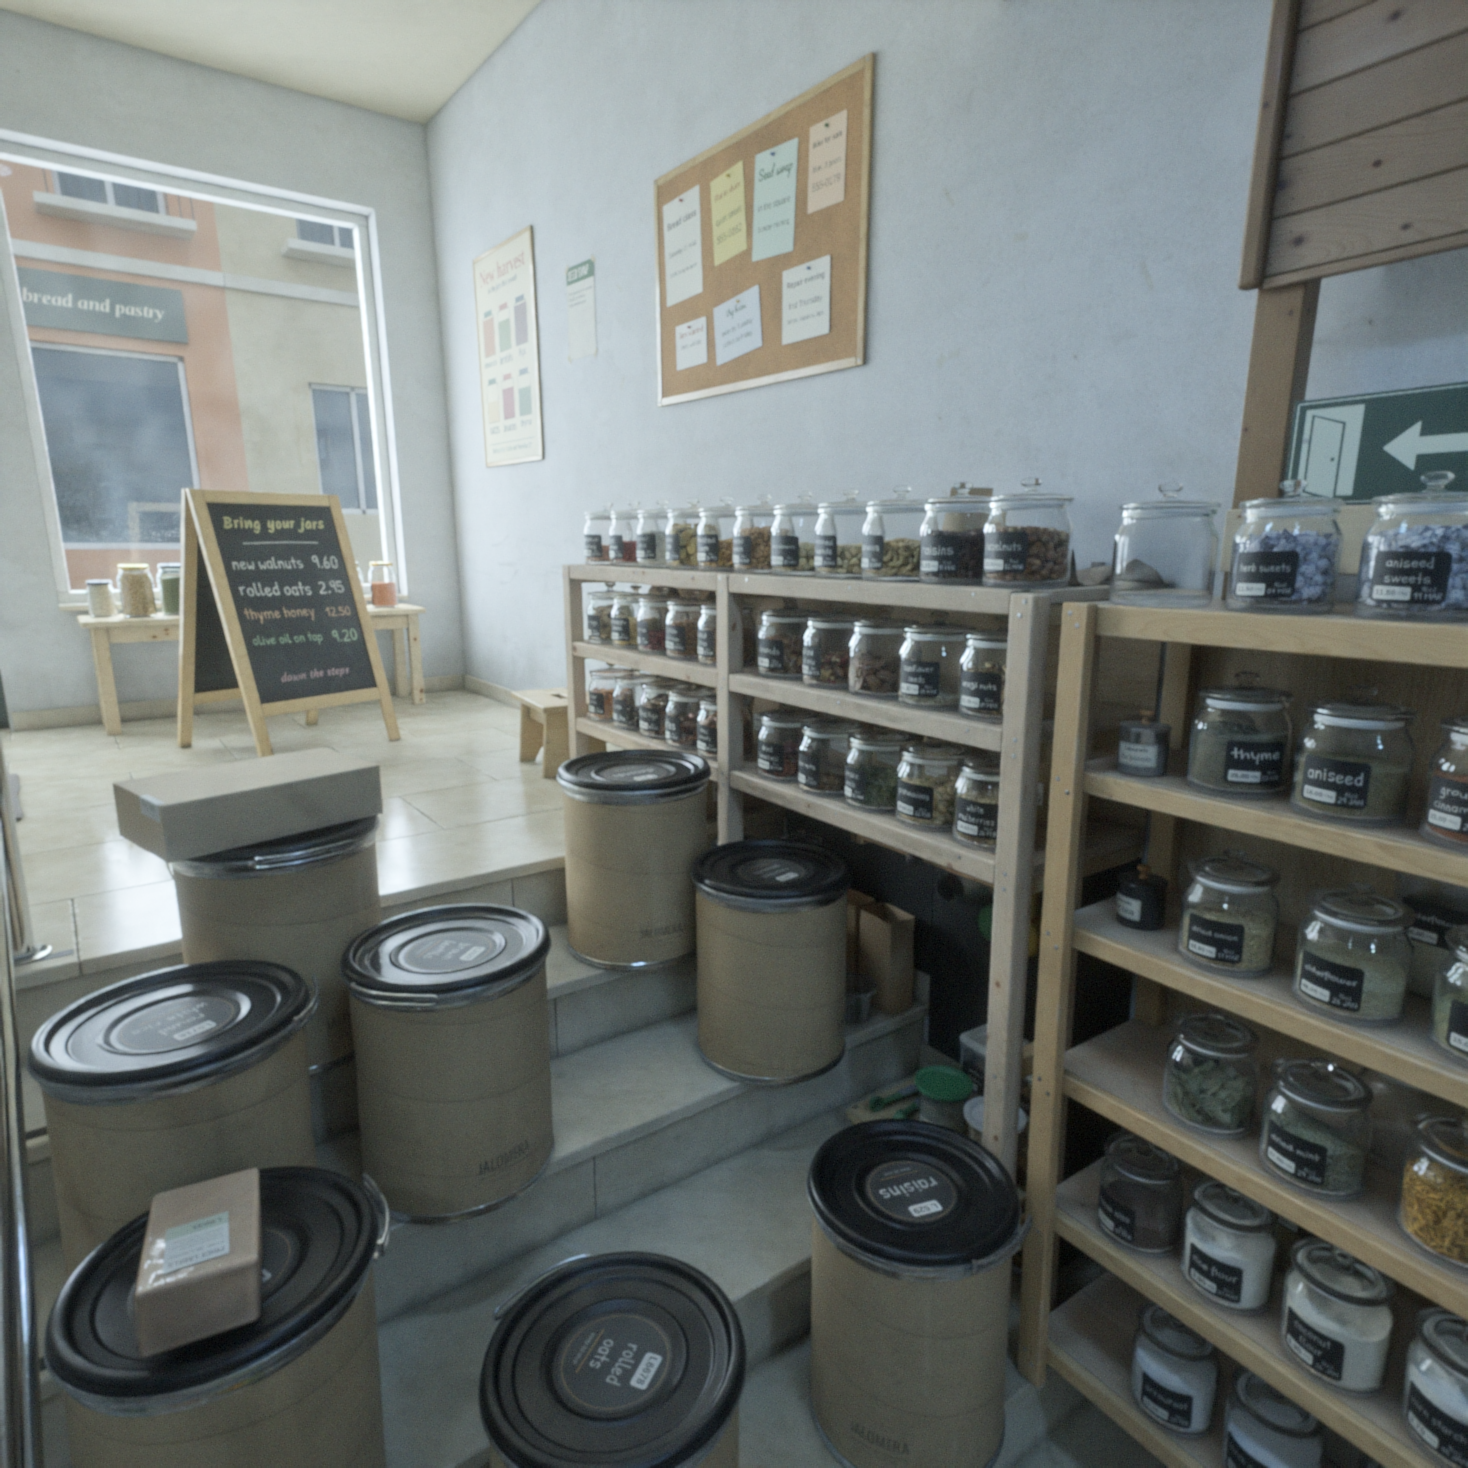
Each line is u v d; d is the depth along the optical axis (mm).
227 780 1648
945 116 1964
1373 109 1275
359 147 4075
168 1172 1314
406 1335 1597
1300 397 1414
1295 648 1219
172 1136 1307
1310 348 1406
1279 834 1264
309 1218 1279
